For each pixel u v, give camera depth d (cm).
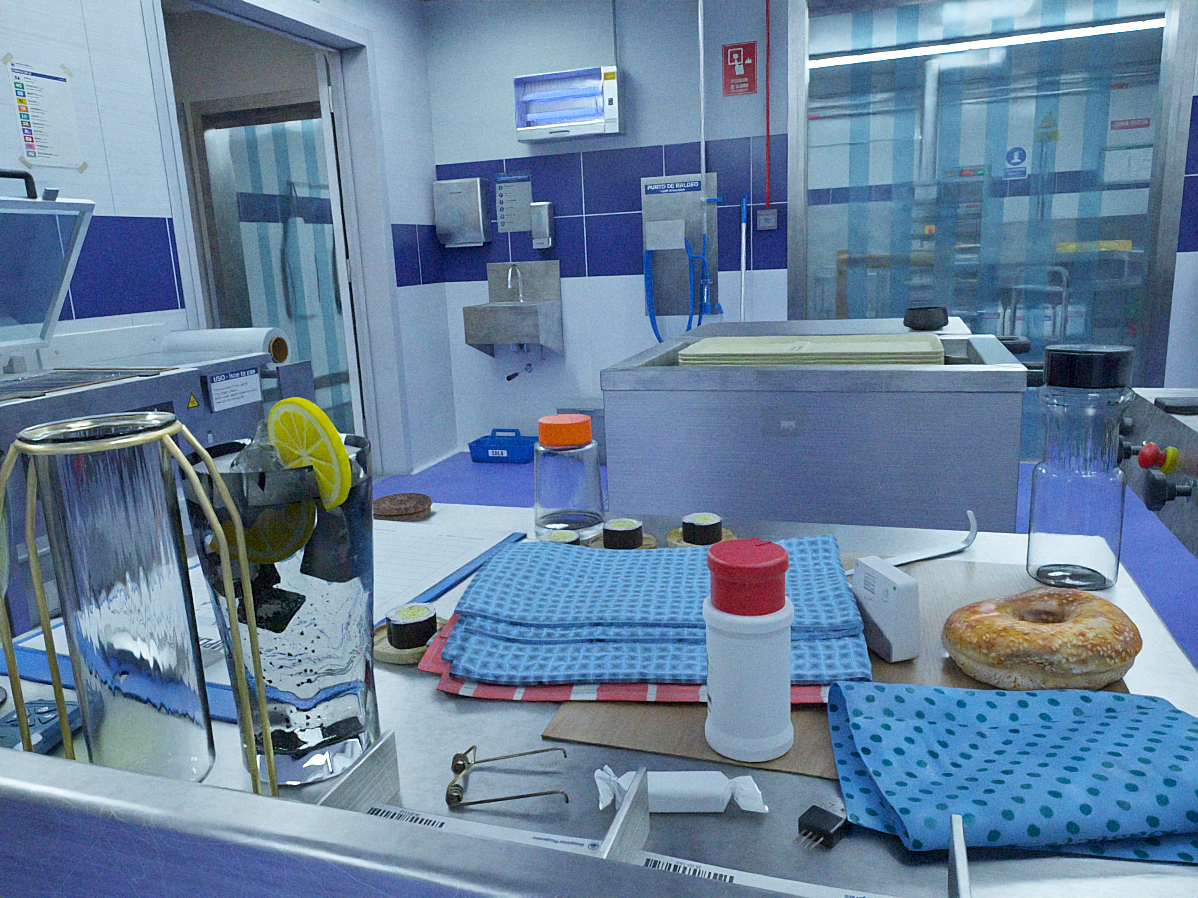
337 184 453.7
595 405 471.1
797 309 453.0
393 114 459.0
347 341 470.2
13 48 262.4
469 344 484.6
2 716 49.4
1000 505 161.3
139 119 306.0
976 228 843.6
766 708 40.6
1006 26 677.7
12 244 263.3
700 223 460.3
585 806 38.7
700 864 33.0
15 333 264.9
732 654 40.3
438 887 20.3
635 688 47.6
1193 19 375.4
